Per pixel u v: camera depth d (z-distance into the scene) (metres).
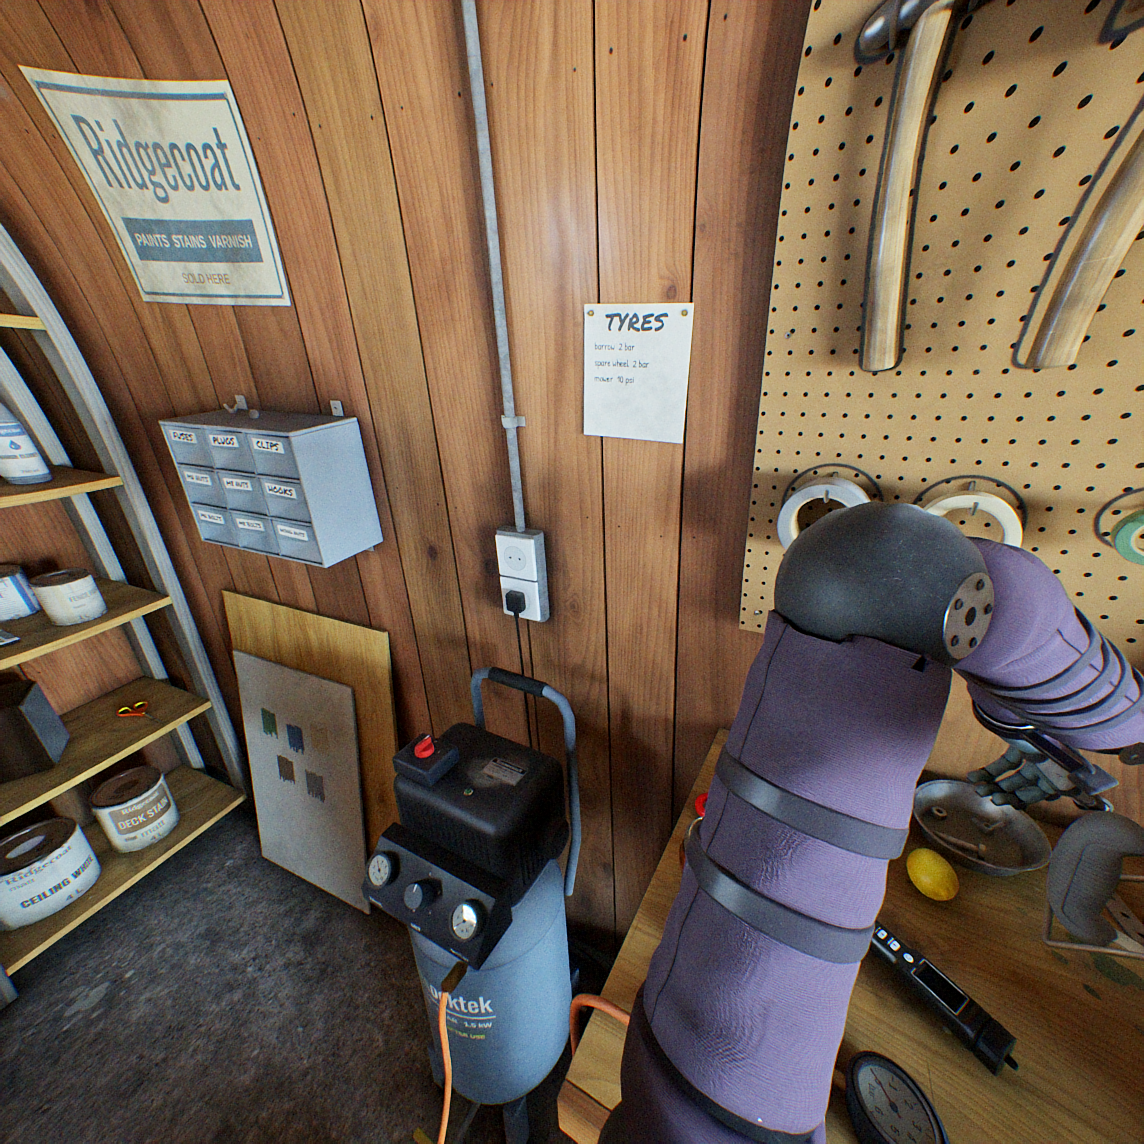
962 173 0.647
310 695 1.665
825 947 0.279
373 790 1.675
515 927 1.094
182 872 1.985
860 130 0.667
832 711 0.284
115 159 1.236
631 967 0.729
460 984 1.087
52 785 1.668
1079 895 0.630
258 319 1.242
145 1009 1.646
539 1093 1.398
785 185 0.712
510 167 0.878
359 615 1.501
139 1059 1.561
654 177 0.795
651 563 1.034
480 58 0.834
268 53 0.995
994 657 0.338
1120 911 0.793
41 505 1.820
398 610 1.421
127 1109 1.494
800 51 0.690
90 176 1.286
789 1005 0.284
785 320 0.766
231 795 2.135
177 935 1.799
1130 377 0.654
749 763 0.305
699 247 0.803
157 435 1.584
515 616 1.163
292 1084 1.461
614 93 0.781
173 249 1.268
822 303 0.740
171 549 1.797
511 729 1.403
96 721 1.904
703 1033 0.294
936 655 0.282
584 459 1.013
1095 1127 0.636
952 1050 0.660
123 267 1.365
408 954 1.689
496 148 0.877
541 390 0.999
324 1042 1.519
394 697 1.577
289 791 1.838
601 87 0.786
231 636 1.785
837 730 0.283
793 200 0.714
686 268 0.820
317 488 1.166
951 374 0.710
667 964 0.321
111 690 2.050
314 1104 1.426
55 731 1.763
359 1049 1.499
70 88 1.212
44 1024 1.674
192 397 1.450
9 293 1.486
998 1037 0.636
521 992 1.124
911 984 0.679
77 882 1.823
